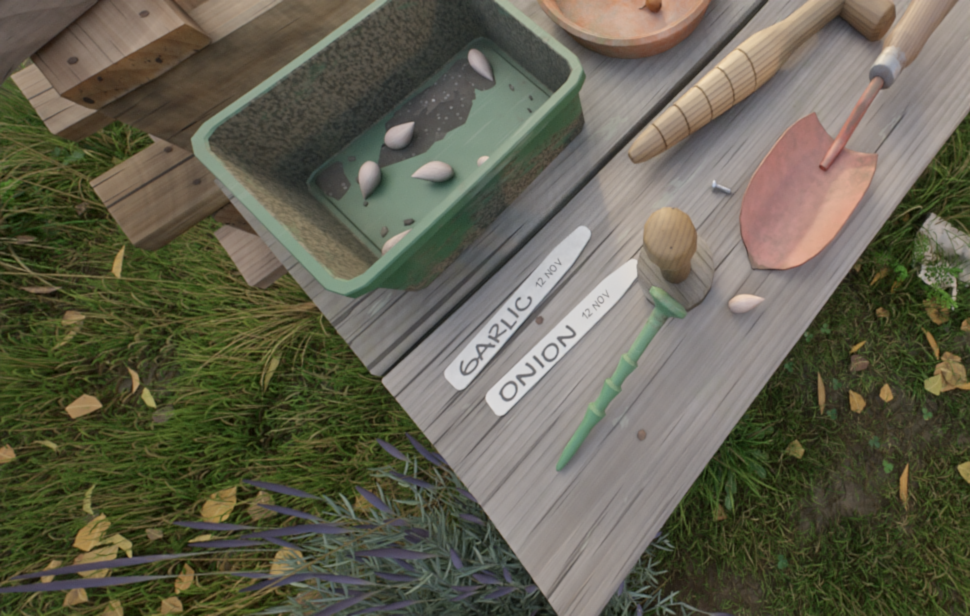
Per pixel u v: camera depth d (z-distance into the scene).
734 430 0.902
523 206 0.324
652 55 0.364
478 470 0.266
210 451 0.913
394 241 0.294
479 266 0.309
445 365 0.286
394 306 0.300
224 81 0.368
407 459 0.579
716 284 0.302
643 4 0.374
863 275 1.021
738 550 0.848
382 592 0.733
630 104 0.351
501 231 0.318
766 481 0.858
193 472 0.904
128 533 0.878
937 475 0.895
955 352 0.972
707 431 0.272
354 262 0.279
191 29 0.334
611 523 0.257
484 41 0.368
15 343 0.964
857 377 0.957
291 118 0.303
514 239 0.316
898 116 0.345
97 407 0.926
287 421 0.875
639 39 0.336
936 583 0.838
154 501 0.828
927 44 0.367
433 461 0.592
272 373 0.943
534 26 0.304
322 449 0.913
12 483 0.917
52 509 0.871
